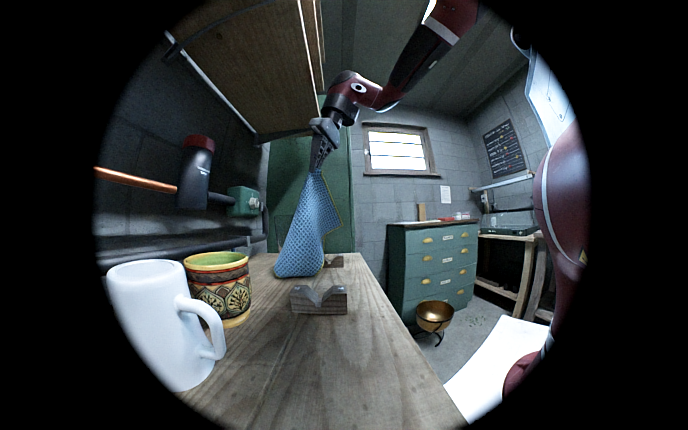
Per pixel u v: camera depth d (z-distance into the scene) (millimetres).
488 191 1441
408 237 1073
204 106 246
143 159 116
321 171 373
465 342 629
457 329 805
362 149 1563
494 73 697
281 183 688
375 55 938
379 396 53
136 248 102
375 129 1663
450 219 1128
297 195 684
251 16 103
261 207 487
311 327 147
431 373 63
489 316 774
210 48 133
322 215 399
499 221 1264
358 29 672
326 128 335
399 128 1668
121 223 76
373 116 1601
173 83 127
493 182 1339
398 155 1645
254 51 190
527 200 848
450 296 1029
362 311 182
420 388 52
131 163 91
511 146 957
